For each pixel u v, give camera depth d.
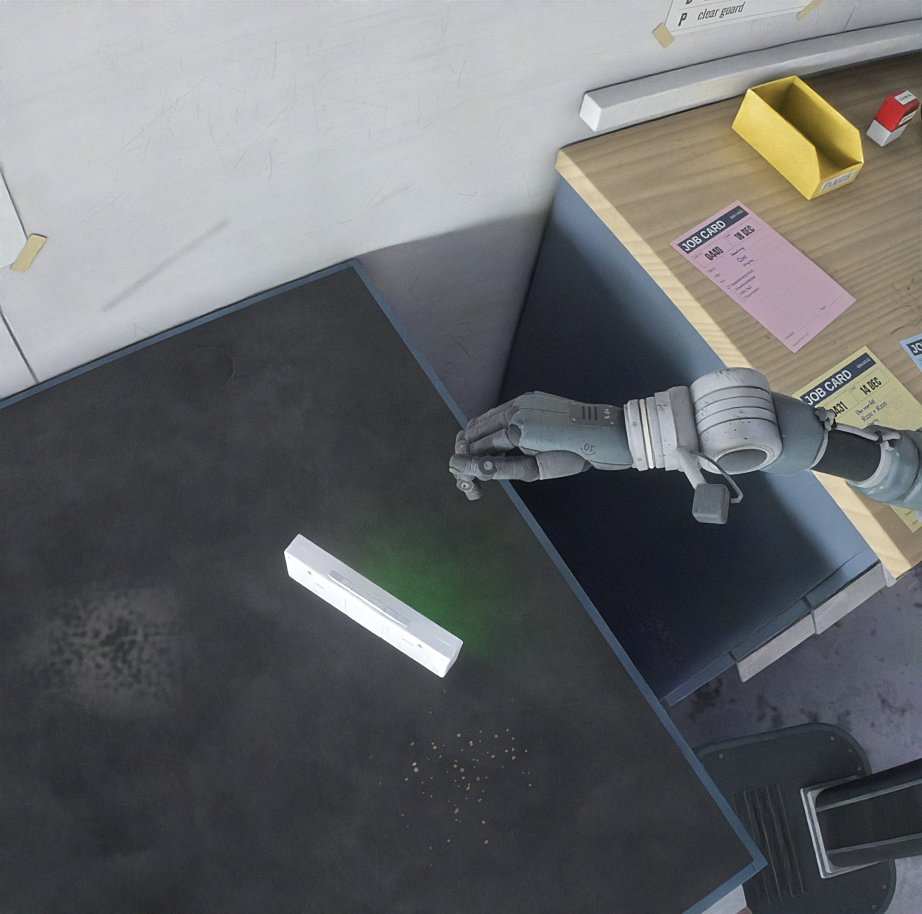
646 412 0.700
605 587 1.636
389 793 0.798
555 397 0.743
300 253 1.048
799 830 1.390
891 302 1.075
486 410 1.737
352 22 0.795
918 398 1.002
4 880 0.709
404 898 0.753
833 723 1.737
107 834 0.746
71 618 0.841
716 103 1.231
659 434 0.691
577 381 1.395
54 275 0.854
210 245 0.951
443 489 0.959
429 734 0.830
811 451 0.707
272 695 0.830
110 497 0.910
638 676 0.883
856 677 1.792
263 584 0.884
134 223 0.860
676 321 1.098
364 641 0.868
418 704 0.843
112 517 0.899
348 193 1.004
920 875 1.589
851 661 1.809
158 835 0.753
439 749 0.824
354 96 0.880
